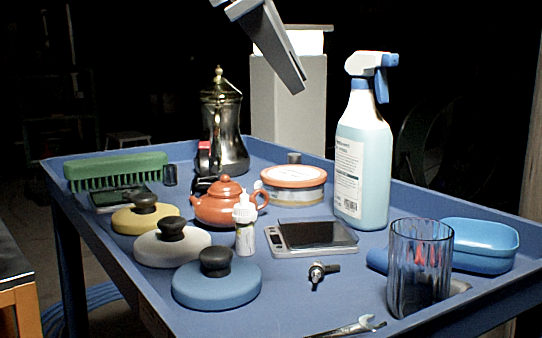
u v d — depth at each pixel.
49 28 5.828
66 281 1.068
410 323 0.423
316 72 1.929
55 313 1.963
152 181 1.045
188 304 0.541
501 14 6.219
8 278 0.759
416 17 6.973
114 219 0.766
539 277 0.545
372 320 0.518
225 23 12.365
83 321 1.108
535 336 0.622
